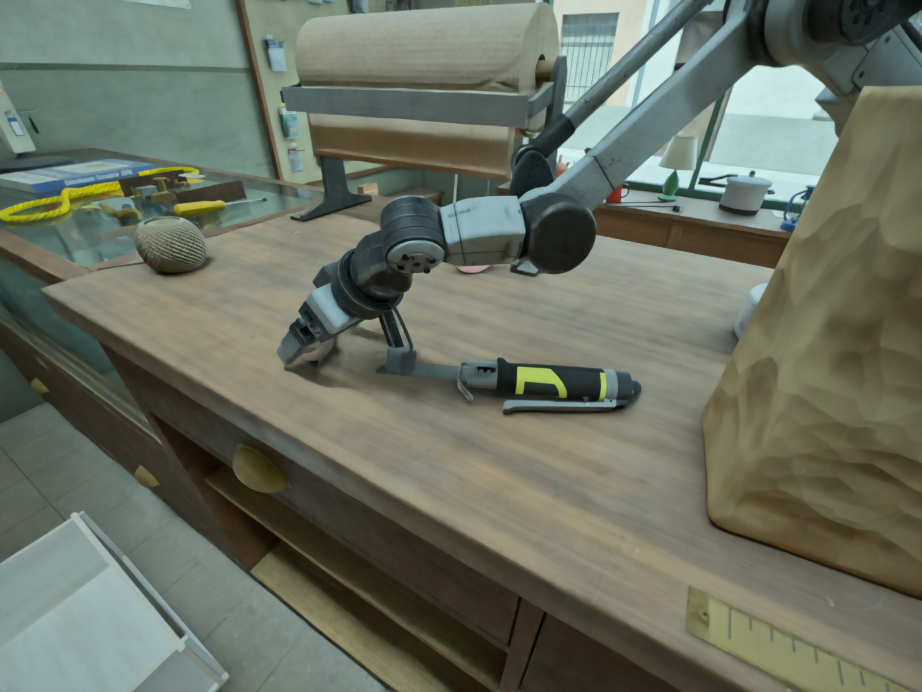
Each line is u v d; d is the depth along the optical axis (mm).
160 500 1254
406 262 252
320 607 916
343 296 291
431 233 244
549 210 248
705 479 279
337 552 672
